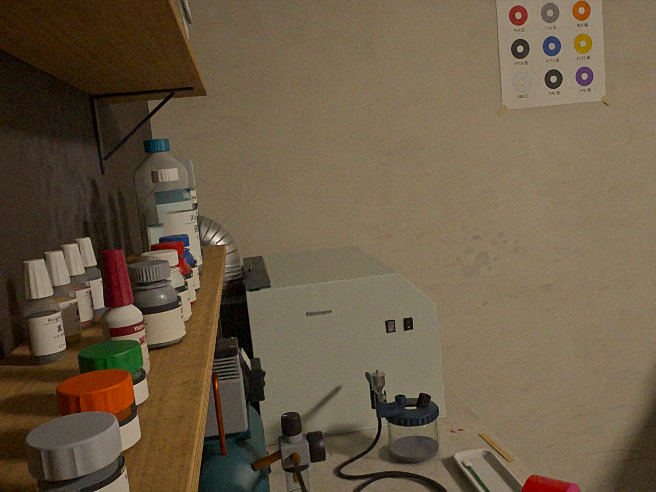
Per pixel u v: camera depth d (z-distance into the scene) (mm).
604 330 1840
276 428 1222
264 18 1610
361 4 1638
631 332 1852
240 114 1631
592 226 1797
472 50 1691
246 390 995
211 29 1596
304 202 1680
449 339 1780
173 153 1620
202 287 718
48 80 730
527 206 1764
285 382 1214
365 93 1667
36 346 464
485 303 1781
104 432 240
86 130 890
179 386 391
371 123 1678
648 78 1766
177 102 1606
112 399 293
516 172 1748
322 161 1673
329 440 1219
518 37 1702
